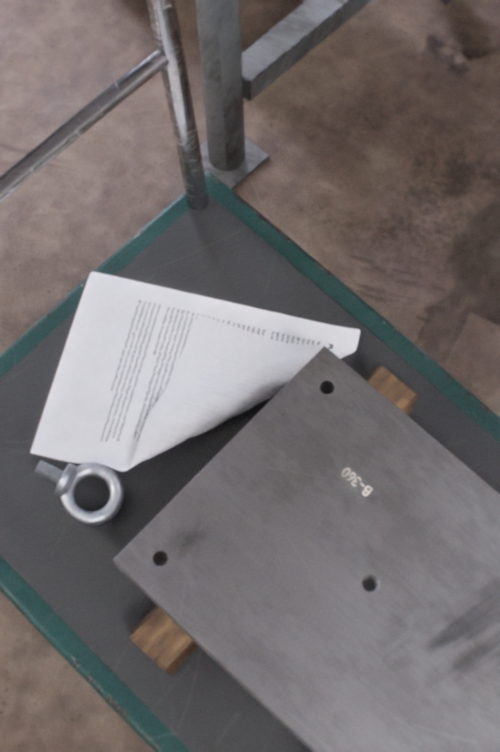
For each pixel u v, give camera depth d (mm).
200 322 1104
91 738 1114
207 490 942
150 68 915
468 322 1287
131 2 1476
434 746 858
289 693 877
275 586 910
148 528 930
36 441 1059
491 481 1039
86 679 980
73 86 1423
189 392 1066
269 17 1462
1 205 1356
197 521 932
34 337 1105
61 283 1313
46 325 1110
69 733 1116
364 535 926
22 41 1454
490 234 1331
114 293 1118
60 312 1115
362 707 871
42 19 1468
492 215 1341
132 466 1035
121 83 907
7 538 1024
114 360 1090
